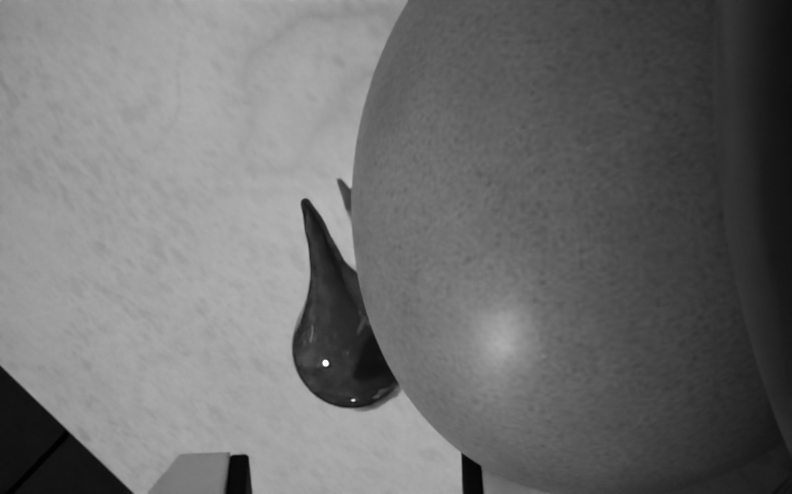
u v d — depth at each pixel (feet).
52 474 5.086
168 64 0.714
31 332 0.954
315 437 0.845
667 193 0.369
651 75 0.375
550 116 0.376
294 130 0.693
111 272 0.857
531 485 0.408
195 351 0.859
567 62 0.380
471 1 0.403
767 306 0.218
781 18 0.195
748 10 0.206
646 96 0.373
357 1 0.622
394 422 0.793
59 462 5.107
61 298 0.906
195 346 0.856
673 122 0.372
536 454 0.390
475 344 0.381
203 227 0.780
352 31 0.634
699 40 0.378
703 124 0.372
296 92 0.677
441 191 0.386
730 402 0.383
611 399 0.376
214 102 0.713
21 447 5.075
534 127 0.377
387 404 0.787
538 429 0.383
